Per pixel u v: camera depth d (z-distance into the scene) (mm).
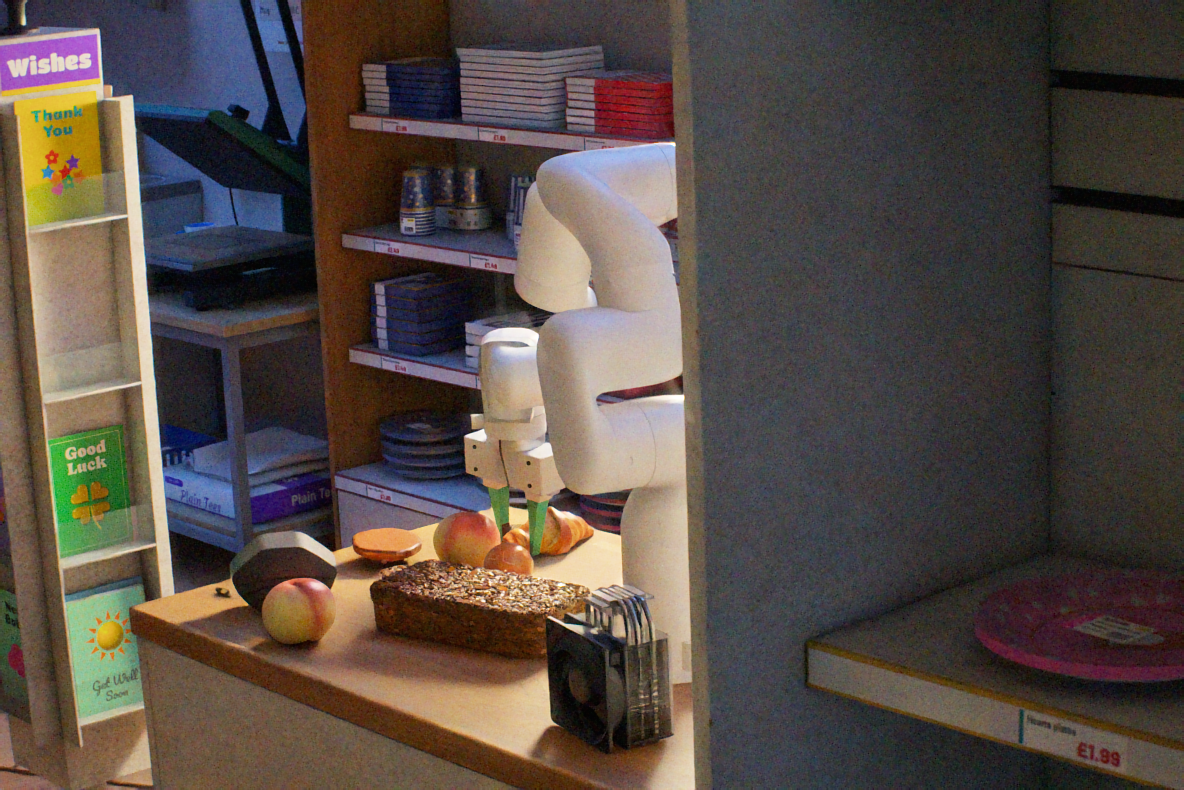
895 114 1811
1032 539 2016
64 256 3183
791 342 1773
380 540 3043
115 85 6749
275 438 6070
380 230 5471
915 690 1760
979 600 1910
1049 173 1953
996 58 1883
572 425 2500
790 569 1813
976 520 1959
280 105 6181
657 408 2539
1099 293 1940
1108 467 1969
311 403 6342
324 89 5384
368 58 5452
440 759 2495
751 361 1747
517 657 2681
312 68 5352
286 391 6416
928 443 1900
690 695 2545
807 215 1763
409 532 3080
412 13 5514
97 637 3286
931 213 1858
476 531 2968
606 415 2516
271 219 6309
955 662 1772
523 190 5065
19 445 3182
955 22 1843
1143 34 1855
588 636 2386
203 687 2817
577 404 2493
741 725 1805
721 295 1715
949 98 1851
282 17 5741
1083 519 1999
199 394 6632
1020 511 1998
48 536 3205
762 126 1716
